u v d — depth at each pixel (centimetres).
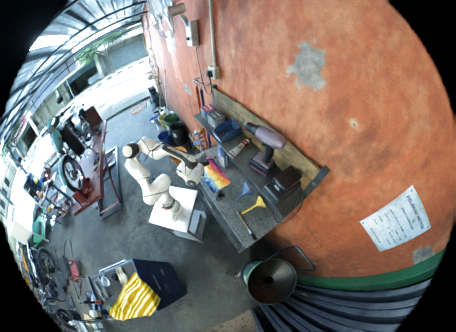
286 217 97.2
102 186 145.4
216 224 184.7
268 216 100.4
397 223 22.9
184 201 125.8
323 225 64.2
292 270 87.5
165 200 102.0
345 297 42.3
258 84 60.3
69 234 149.3
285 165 68.5
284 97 52.1
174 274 130.8
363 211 38.6
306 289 90.5
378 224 31.8
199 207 199.0
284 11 25.6
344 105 32.0
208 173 123.1
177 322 102.4
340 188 47.0
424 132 9.3
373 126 25.9
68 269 83.8
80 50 135.3
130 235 170.3
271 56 44.5
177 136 250.1
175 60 136.5
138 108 379.0
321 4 14.5
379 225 31.3
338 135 39.3
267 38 39.8
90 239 155.2
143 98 420.8
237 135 87.7
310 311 54.0
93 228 168.0
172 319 104.4
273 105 60.0
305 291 85.3
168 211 110.4
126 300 57.8
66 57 113.8
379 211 31.0
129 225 179.2
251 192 103.0
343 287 49.6
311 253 84.8
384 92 17.8
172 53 133.1
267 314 84.3
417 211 14.2
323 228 64.9
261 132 55.5
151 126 313.7
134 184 221.4
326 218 60.4
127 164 82.1
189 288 134.4
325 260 71.5
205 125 95.0
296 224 88.8
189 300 124.4
